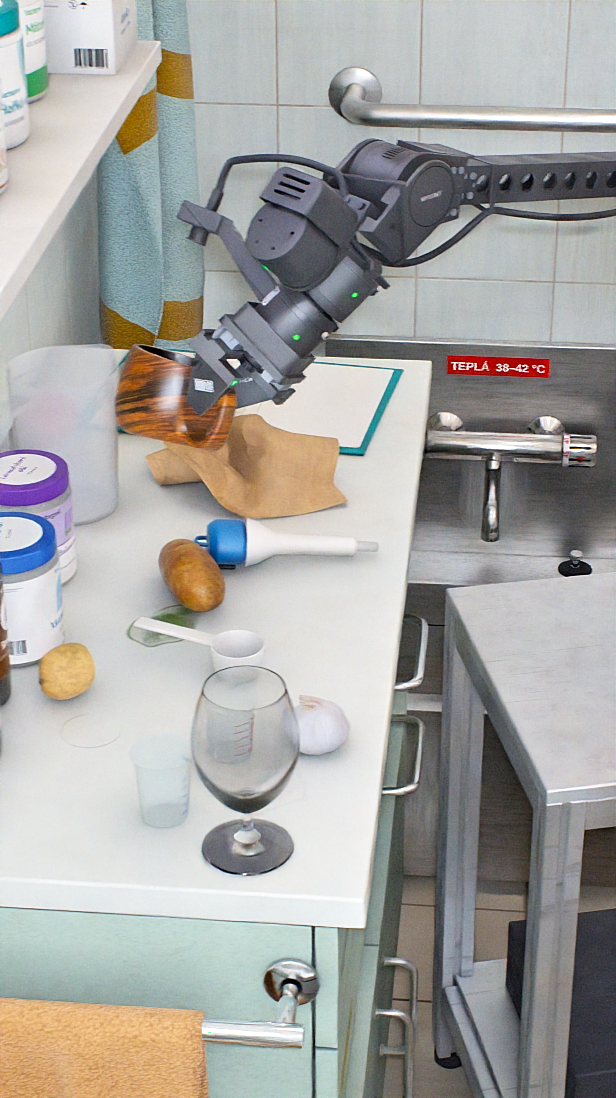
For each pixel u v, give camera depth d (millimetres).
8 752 1658
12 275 1364
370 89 2817
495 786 2794
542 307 2954
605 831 2812
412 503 2044
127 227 2493
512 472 3060
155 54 1864
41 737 1677
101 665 1775
